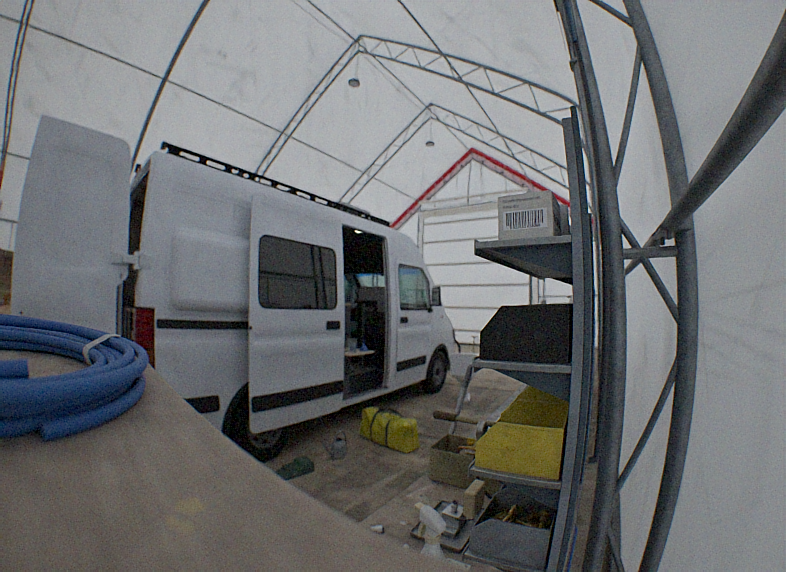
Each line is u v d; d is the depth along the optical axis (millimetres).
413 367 5079
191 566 68
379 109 9733
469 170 13470
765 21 226
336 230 3618
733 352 472
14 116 2838
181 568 65
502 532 485
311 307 3367
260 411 2482
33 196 1065
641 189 1727
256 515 112
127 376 171
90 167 1463
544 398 759
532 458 485
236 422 2453
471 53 5277
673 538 591
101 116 4714
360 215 4524
